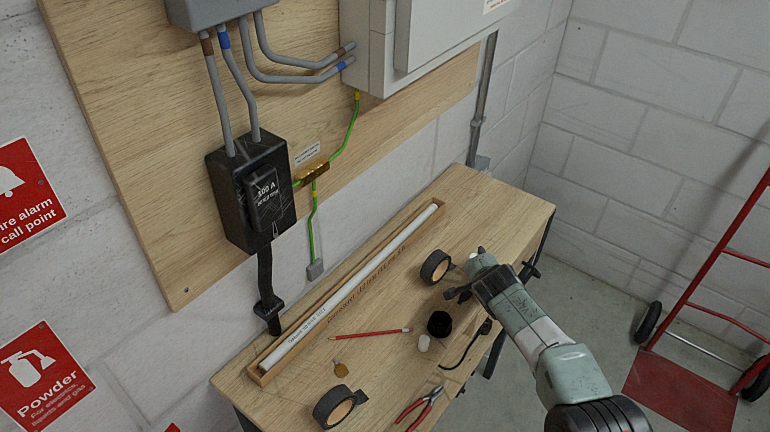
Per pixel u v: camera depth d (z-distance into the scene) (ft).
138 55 1.648
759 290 5.966
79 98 1.564
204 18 1.623
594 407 1.749
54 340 1.910
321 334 3.181
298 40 2.242
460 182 4.425
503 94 4.989
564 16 5.542
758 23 4.544
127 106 1.698
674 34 5.079
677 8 4.927
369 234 3.888
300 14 2.180
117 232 1.961
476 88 4.347
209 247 2.359
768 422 5.739
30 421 1.968
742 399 5.977
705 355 6.471
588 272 7.574
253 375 2.854
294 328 3.134
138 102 1.727
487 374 6.108
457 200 4.234
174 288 2.281
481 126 4.626
